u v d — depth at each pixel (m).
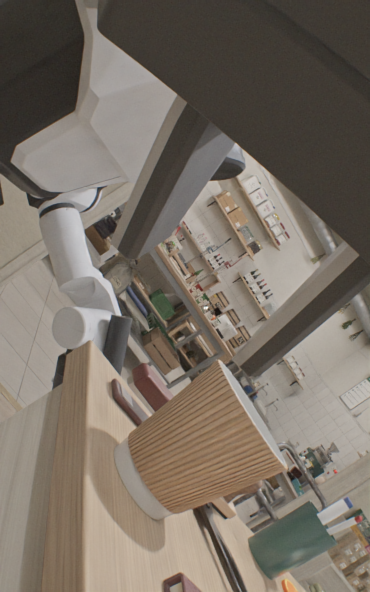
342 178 0.083
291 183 0.089
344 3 0.071
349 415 7.583
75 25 0.433
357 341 8.724
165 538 0.377
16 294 3.125
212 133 0.115
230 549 0.518
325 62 0.076
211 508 0.512
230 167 0.741
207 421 0.361
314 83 0.078
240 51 0.082
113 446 0.405
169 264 4.387
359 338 8.711
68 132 0.486
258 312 8.221
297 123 0.083
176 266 4.790
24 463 0.439
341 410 7.777
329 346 8.655
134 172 0.584
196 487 0.364
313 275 0.128
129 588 0.273
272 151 0.088
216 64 0.086
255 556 0.586
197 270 7.785
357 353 8.713
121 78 0.431
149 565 0.319
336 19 0.073
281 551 0.579
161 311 7.363
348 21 0.072
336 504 0.598
